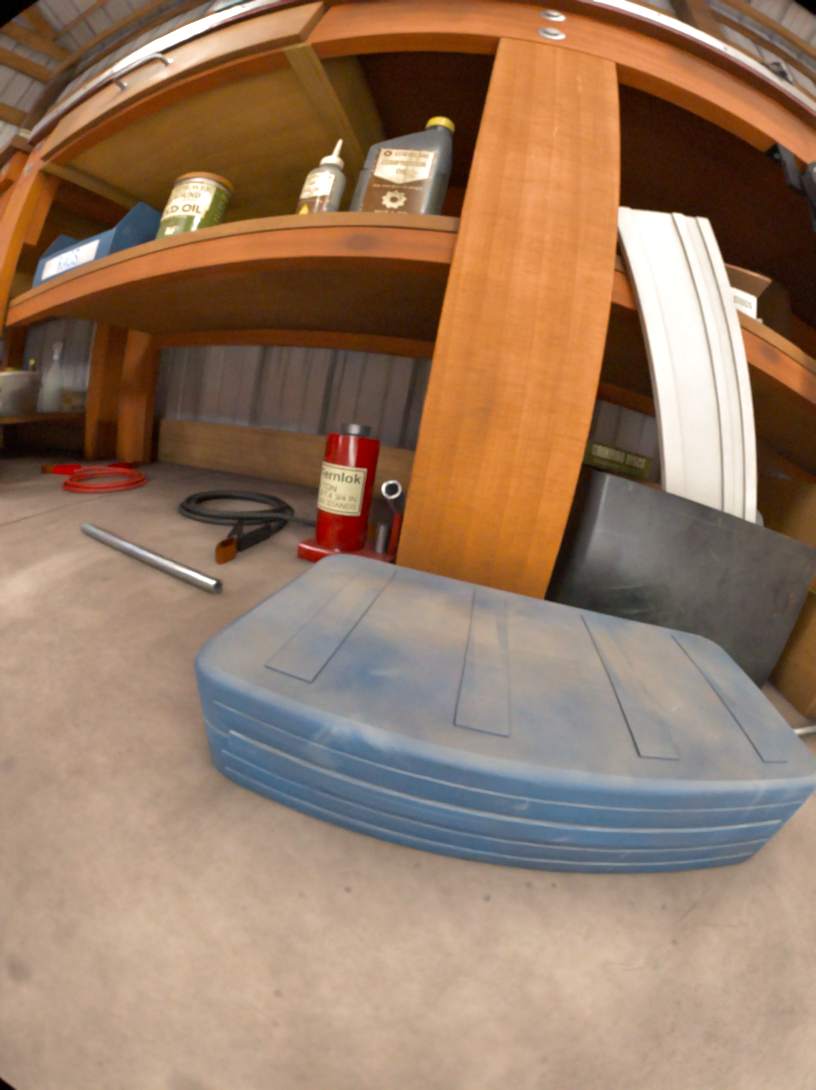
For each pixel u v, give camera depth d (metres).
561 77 0.154
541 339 0.265
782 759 0.118
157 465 0.961
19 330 0.846
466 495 0.312
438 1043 0.056
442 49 0.169
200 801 0.147
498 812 0.130
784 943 0.055
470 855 0.141
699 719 0.157
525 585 0.328
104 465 0.863
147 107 0.189
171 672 0.232
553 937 0.105
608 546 0.304
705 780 0.115
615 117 0.167
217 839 0.131
